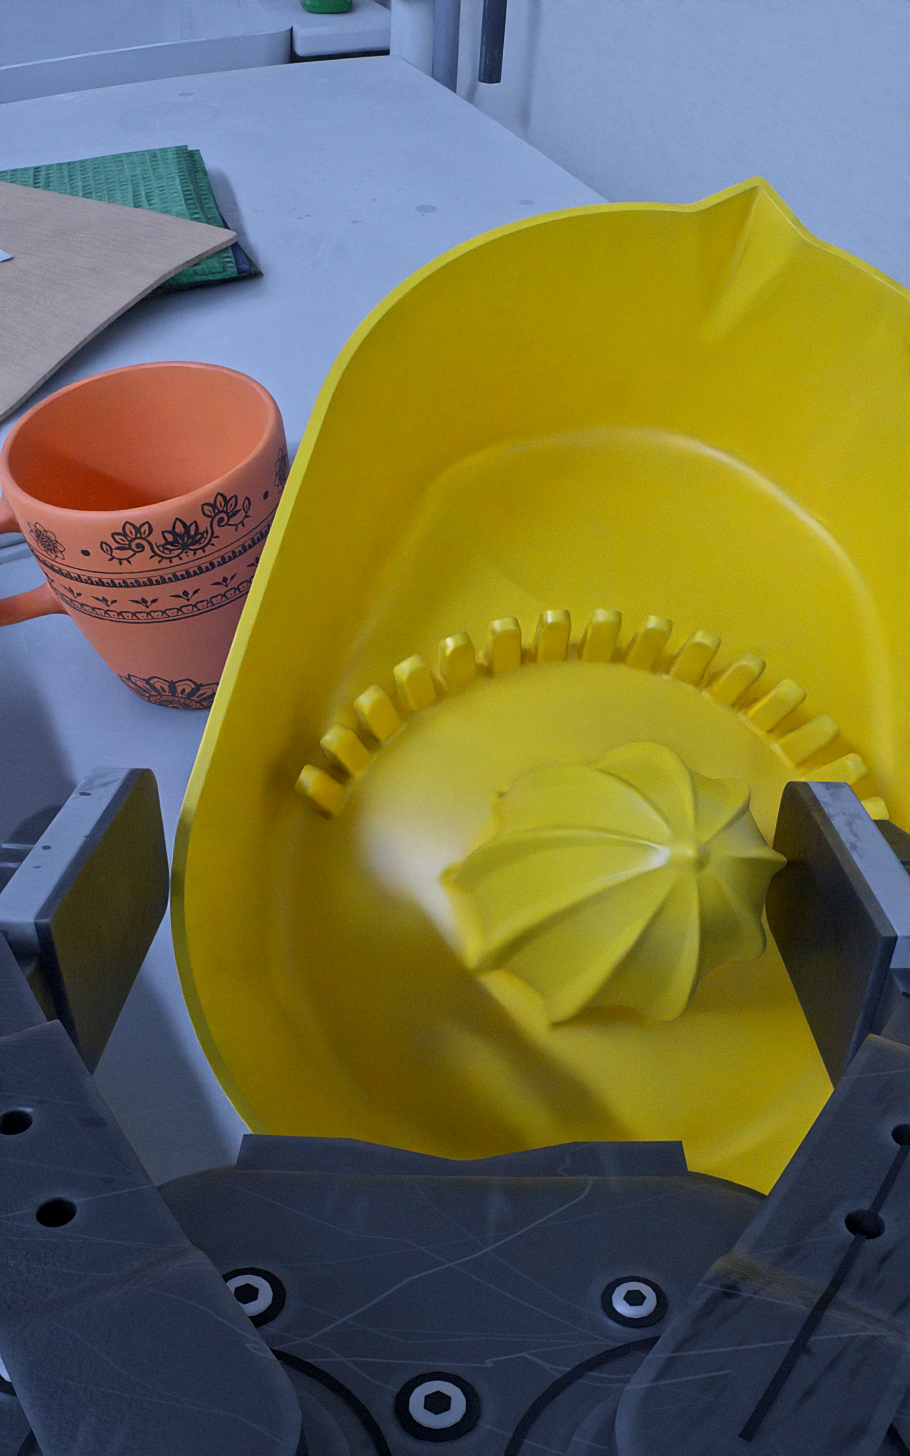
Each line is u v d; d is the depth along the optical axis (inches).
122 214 20.84
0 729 13.23
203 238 20.20
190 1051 10.74
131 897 4.78
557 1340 2.30
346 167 25.52
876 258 21.04
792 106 21.35
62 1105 2.63
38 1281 2.11
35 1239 2.22
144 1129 10.17
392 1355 2.25
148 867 5.05
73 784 12.77
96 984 4.29
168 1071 10.58
